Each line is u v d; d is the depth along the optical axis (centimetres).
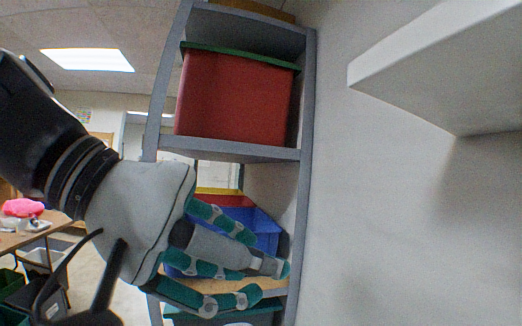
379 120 31.2
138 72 189.8
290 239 62.3
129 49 140.4
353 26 38.1
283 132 59.5
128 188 8.8
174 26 40.0
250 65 55.0
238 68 53.8
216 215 19.6
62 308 65.8
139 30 116.4
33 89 5.7
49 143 6.1
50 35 86.5
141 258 8.6
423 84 8.7
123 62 162.8
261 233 53.2
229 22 49.9
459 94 8.6
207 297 11.8
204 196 113.7
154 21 109.5
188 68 48.6
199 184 296.8
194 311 10.7
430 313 16.5
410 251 22.3
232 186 287.4
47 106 6.2
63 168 6.9
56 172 6.6
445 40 5.0
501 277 10.3
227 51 50.9
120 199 8.6
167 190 10.1
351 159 37.9
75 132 8.3
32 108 5.4
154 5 93.3
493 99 7.7
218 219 19.7
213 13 45.5
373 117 32.6
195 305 10.8
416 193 23.1
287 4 93.2
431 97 10.0
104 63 157.3
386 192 28.5
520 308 7.3
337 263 37.6
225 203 118.0
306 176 52.6
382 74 8.7
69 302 76.4
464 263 14.7
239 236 20.3
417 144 23.7
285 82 59.4
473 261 13.8
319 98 52.6
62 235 167.6
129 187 8.9
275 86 58.2
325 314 37.6
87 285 107.7
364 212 32.7
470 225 15.1
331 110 46.4
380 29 30.1
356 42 37.3
